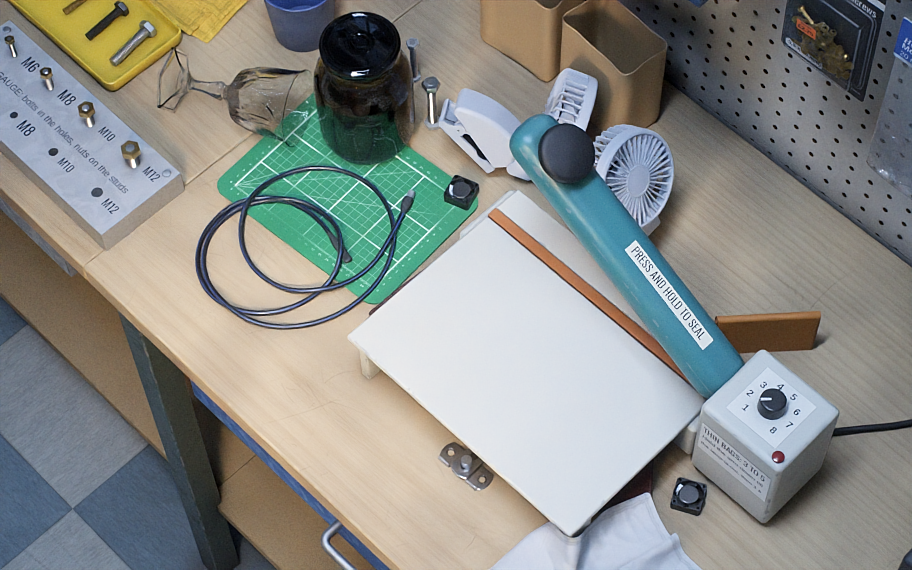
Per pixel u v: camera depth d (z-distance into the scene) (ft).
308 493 6.689
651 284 5.898
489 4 6.963
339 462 6.306
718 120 6.980
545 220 6.481
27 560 9.327
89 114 6.794
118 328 9.150
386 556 6.143
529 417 6.105
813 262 6.663
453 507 6.217
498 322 6.283
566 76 6.581
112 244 6.733
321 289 6.603
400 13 7.256
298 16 6.947
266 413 6.403
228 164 6.918
